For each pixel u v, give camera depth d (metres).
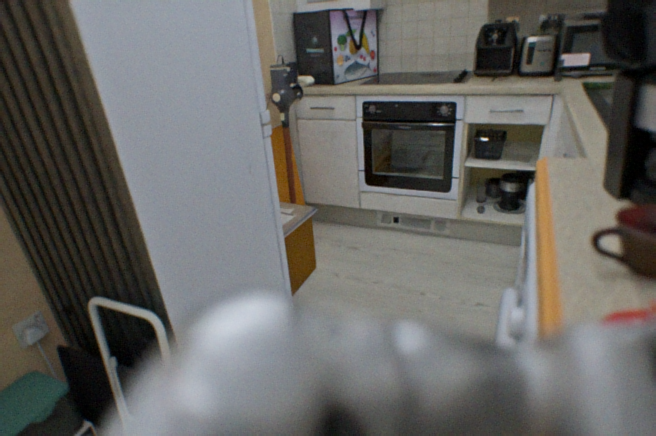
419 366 0.181
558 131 1.923
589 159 0.969
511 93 1.959
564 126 1.711
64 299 1.239
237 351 0.162
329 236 2.635
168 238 1.001
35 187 1.032
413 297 2.003
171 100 0.954
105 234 0.996
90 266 1.092
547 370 0.203
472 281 2.082
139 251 0.969
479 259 2.260
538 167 0.973
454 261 2.261
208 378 0.152
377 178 2.481
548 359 0.205
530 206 0.918
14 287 1.226
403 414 0.172
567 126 1.614
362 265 2.297
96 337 1.264
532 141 2.512
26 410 1.133
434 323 1.824
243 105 1.207
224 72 1.111
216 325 0.169
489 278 2.094
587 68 1.978
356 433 0.181
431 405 0.176
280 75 2.071
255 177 1.312
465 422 0.179
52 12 0.750
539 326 0.526
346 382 0.171
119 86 0.826
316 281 2.191
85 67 0.777
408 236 2.555
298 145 2.612
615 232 0.541
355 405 0.169
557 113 1.933
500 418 0.188
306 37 2.406
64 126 0.879
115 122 0.828
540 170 0.956
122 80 0.830
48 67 0.802
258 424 0.145
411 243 2.475
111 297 1.118
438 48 2.538
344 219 2.771
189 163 1.034
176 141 0.985
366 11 2.393
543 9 2.237
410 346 0.188
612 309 0.498
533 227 0.821
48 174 0.963
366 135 2.388
